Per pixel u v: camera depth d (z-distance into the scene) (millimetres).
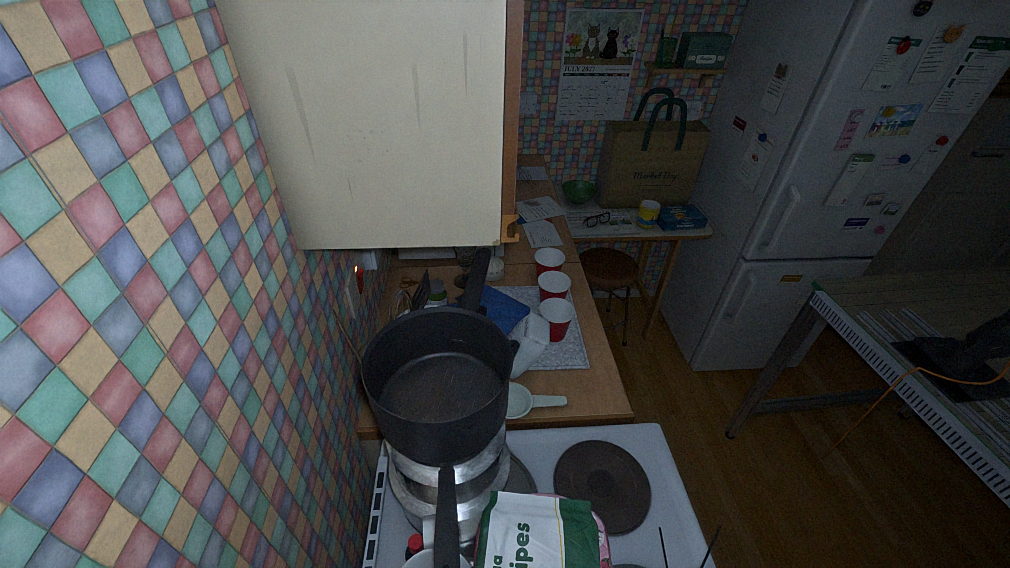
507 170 580
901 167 1497
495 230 637
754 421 2006
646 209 1781
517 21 470
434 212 611
